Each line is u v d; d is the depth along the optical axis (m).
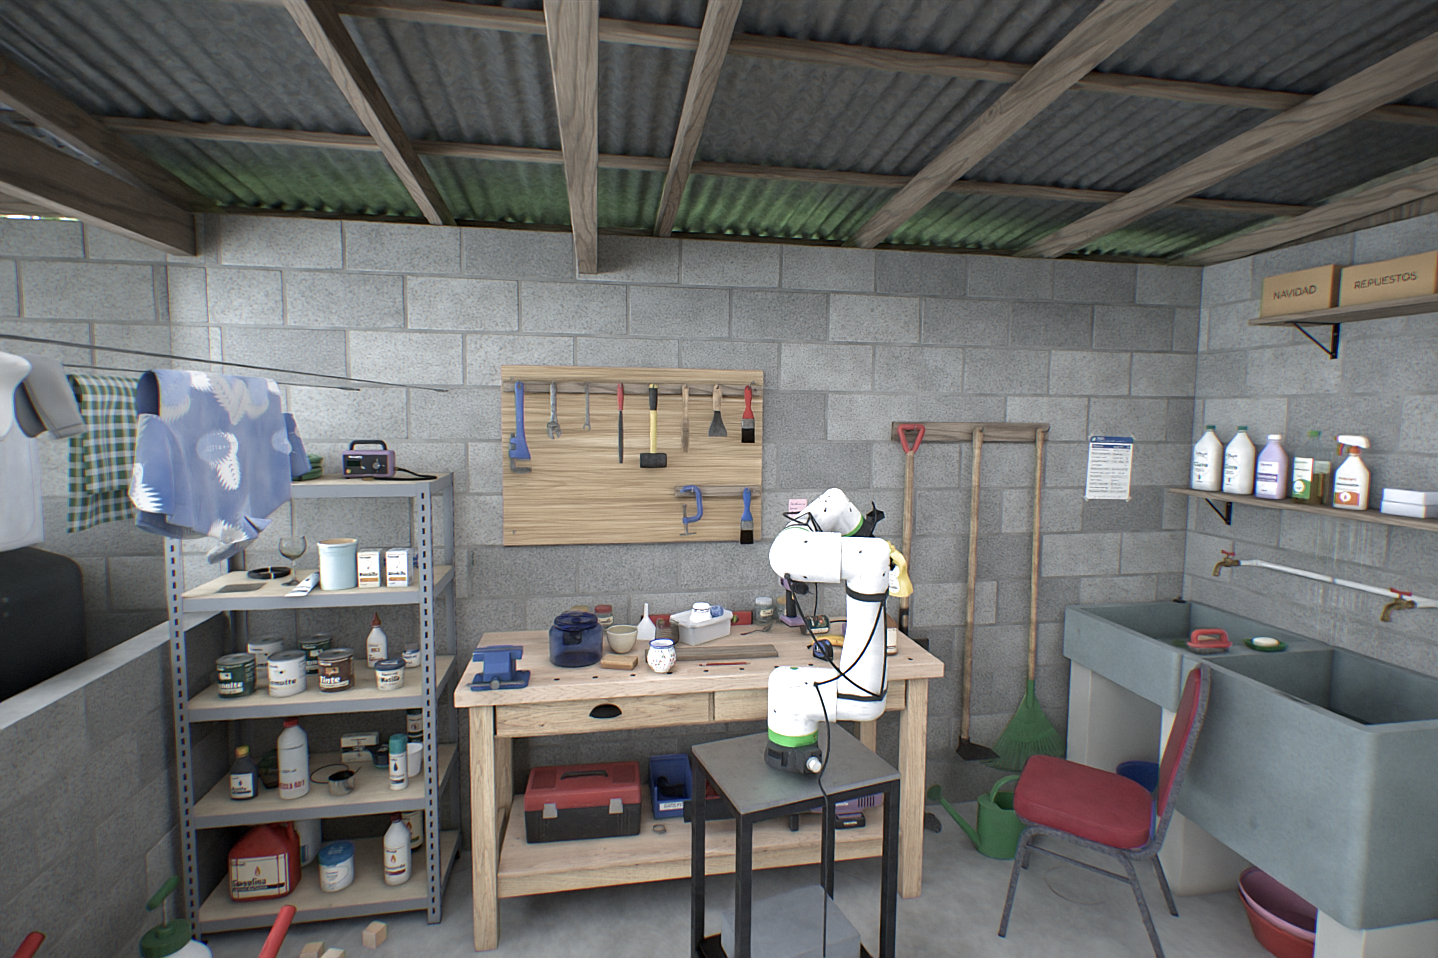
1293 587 2.810
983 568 3.143
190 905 2.281
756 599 2.904
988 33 1.691
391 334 2.622
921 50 1.785
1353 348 2.582
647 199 2.748
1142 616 3.190
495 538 2.751
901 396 3.006
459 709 2.779
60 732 1.809
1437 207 2.374
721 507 2.873
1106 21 1.516
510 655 2.180
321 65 1.809
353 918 2.453
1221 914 2.515
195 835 2.411
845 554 1.741
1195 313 3.231
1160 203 2.446
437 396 2.669
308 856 2.573
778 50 1.697
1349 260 2.595
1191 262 3.328
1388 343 2.468
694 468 2.839
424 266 2.624
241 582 2.415
